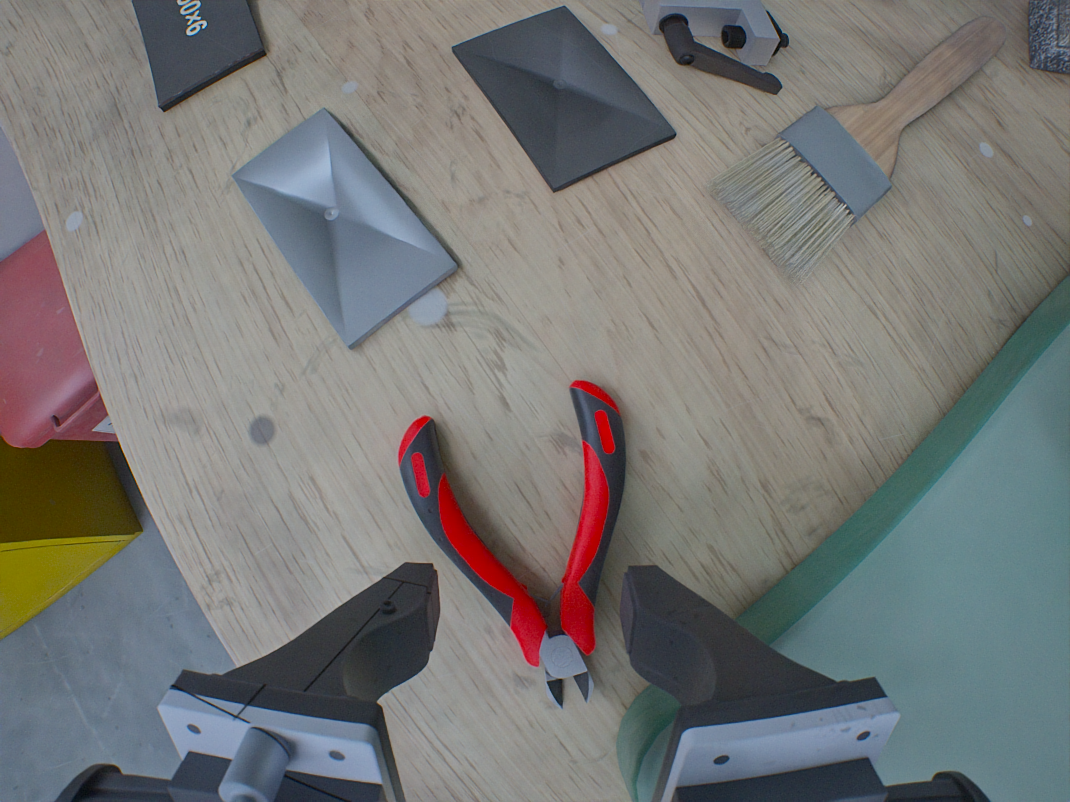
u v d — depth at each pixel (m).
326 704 0.090
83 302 0.212
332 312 0.207
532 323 0.213
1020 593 0.158
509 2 0.243
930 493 0.165
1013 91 0.247
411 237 0.213
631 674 0.191
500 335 0.212
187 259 0.216
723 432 0.207
